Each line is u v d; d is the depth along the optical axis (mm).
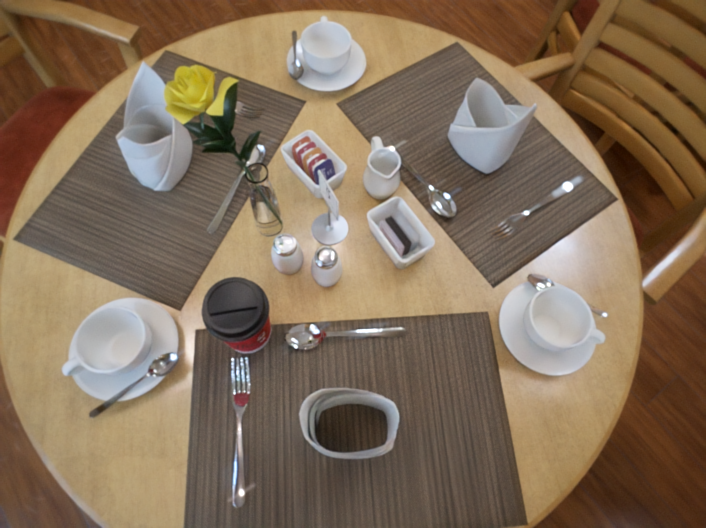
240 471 650
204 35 961
